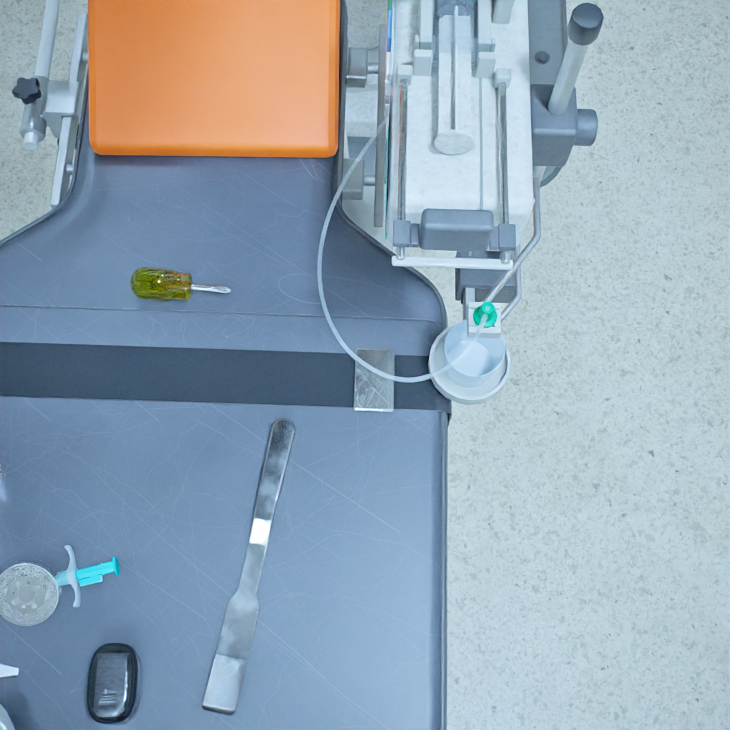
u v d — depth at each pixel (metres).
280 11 0.941
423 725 0.803
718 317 1.886
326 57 0.945
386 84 0.765
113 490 0.860
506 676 1.662
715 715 1.649
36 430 0.876
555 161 0.788
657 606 1.706
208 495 0.861
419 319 0.918
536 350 1.856
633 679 1.665
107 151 0.956
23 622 0.810
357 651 0.820
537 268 1.911
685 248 1.933
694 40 2.094
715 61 2.078
